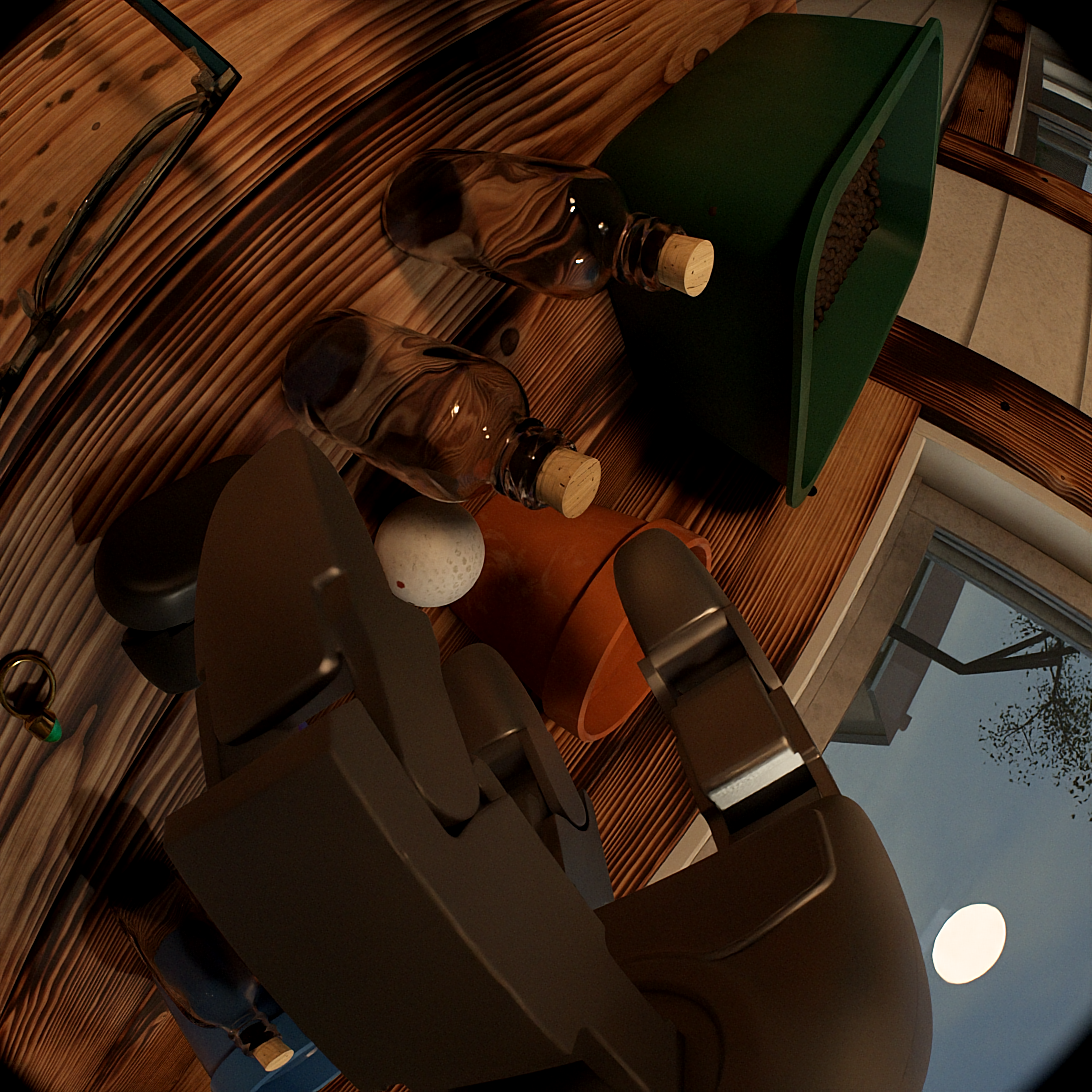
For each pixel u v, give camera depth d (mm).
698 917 84
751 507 403
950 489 441
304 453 77
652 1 213
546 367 296
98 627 170
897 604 427
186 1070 322
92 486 151
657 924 89
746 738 119
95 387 139
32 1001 181
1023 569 404
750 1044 53
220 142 130
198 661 70
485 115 192
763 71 233
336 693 73
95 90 94
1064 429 364
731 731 122
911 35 215
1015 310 435
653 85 247
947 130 533
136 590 146
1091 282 423
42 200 101
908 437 401
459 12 157
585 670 255
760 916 76
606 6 197
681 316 274
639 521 291
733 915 80
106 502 157
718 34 259
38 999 185
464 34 164
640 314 298
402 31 148
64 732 171
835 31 236
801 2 808
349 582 63
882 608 429
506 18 173
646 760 363
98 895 205
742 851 94
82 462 145
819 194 176
